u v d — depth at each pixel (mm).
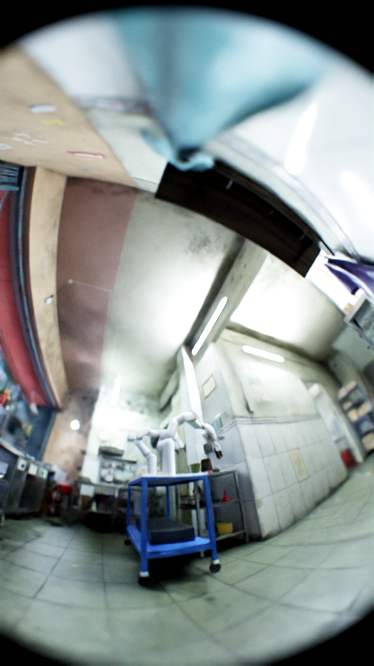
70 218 1821
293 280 2532
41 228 1508
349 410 2724
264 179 459
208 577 372
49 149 533
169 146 335
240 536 860
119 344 3407
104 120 294
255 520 844
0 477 709
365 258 432
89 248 2155
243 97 58
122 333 3227
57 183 1330
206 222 1999
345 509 504
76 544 708
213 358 2439
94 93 142
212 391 2228
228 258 2345
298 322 3167
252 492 1033
